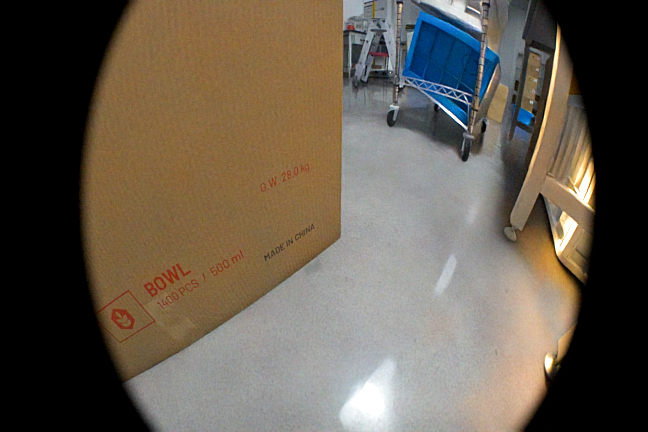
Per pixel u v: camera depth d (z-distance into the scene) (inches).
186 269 6.09
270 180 7.99
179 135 4.51
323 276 11.56
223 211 6.77
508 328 6.96
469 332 7.72
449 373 6.44
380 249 13.07
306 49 6.68
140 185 3.79
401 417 5.48
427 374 6.71
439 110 54.45
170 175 4.65
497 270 10.28
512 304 7.97
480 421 4.10
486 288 9.47
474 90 20.03
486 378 5.52
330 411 5.97
